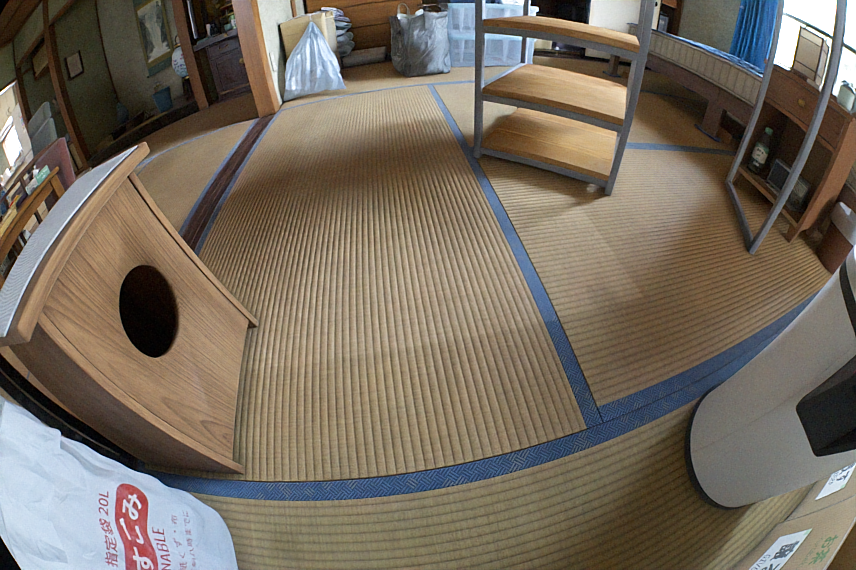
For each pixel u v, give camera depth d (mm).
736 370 518
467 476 444
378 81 1864
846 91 336
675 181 1021
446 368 574
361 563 343
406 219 857
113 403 221
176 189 1106
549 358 581
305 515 388
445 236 808
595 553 340
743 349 549
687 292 671
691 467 397
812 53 459
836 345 165
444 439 487
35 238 170
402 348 603
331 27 1708
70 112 1336
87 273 207
